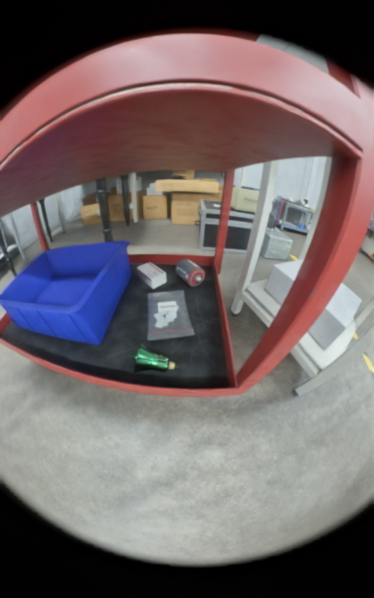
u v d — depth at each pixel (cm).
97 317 27.8
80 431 23.4
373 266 171.0
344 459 13.6
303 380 39.9
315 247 8.1
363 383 33.4
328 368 25.6
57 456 13.9
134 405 33.4
